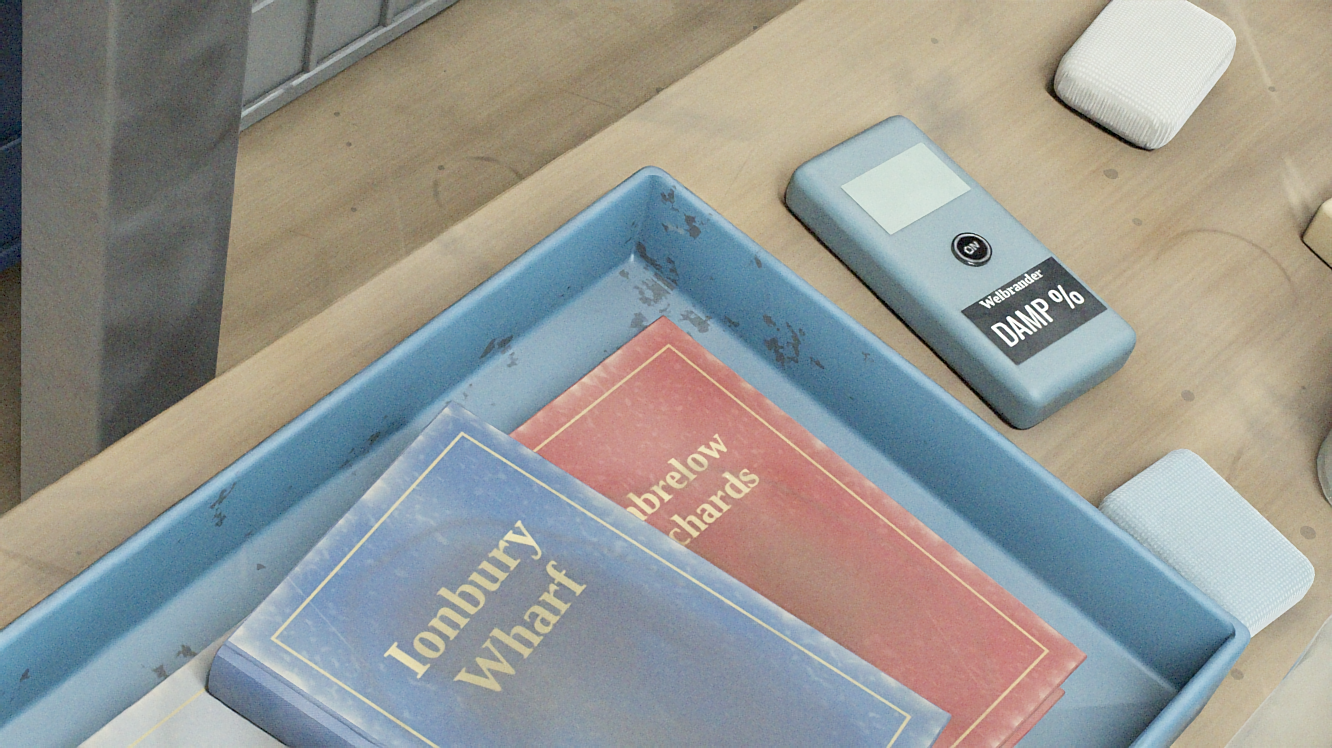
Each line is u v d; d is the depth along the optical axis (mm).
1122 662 903
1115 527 880
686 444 890
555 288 934
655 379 905
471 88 1859
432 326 876
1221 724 901
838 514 885
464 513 823
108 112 1111
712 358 915
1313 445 988
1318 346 1020
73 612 793
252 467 829
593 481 873
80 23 1086
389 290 946
